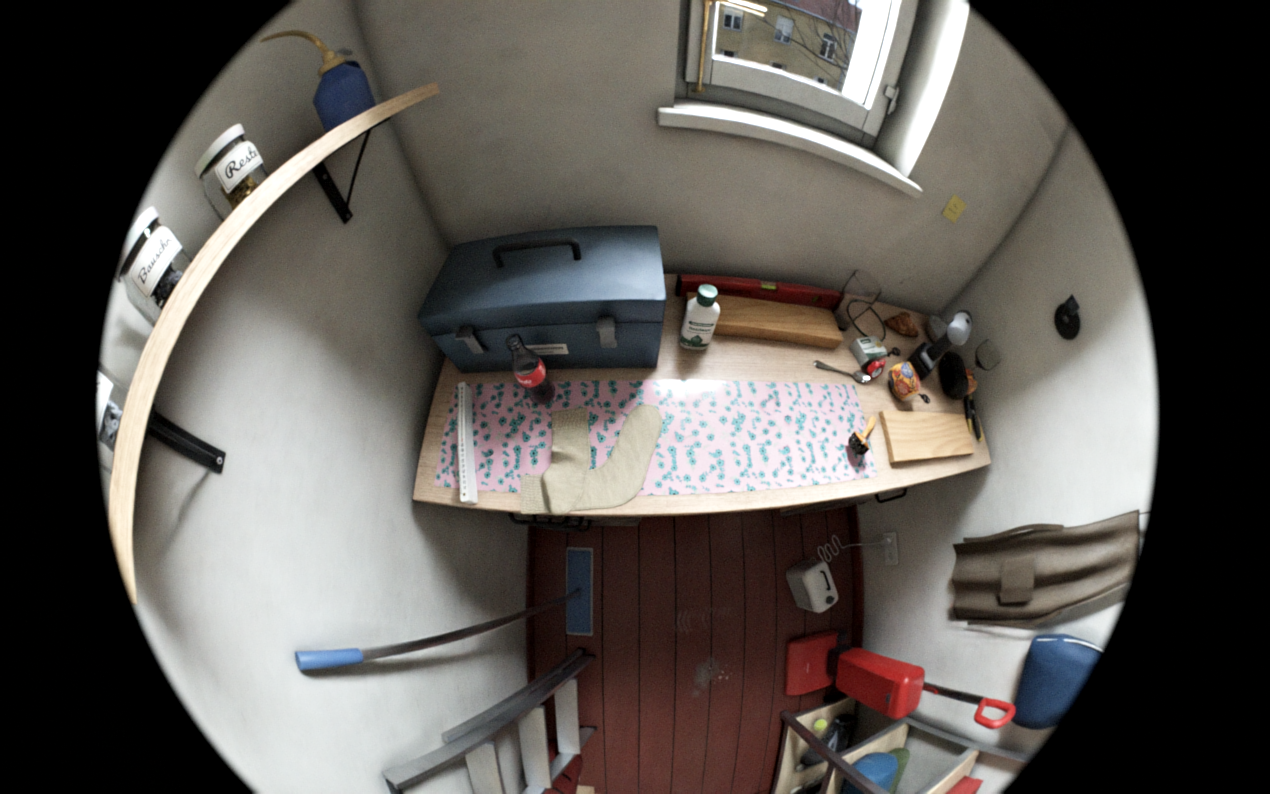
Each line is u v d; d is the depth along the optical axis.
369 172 0.281
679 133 0.388
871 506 1.115
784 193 0.476
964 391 0.494
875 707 0.483
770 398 0.558
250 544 0.136
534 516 0.724
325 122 0.115
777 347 0.610
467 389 0.546
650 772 0.762
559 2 0.146
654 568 1.229
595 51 0.241
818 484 0.486
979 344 0.523
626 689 0.988
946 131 0.182
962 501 0.590
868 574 1.041
